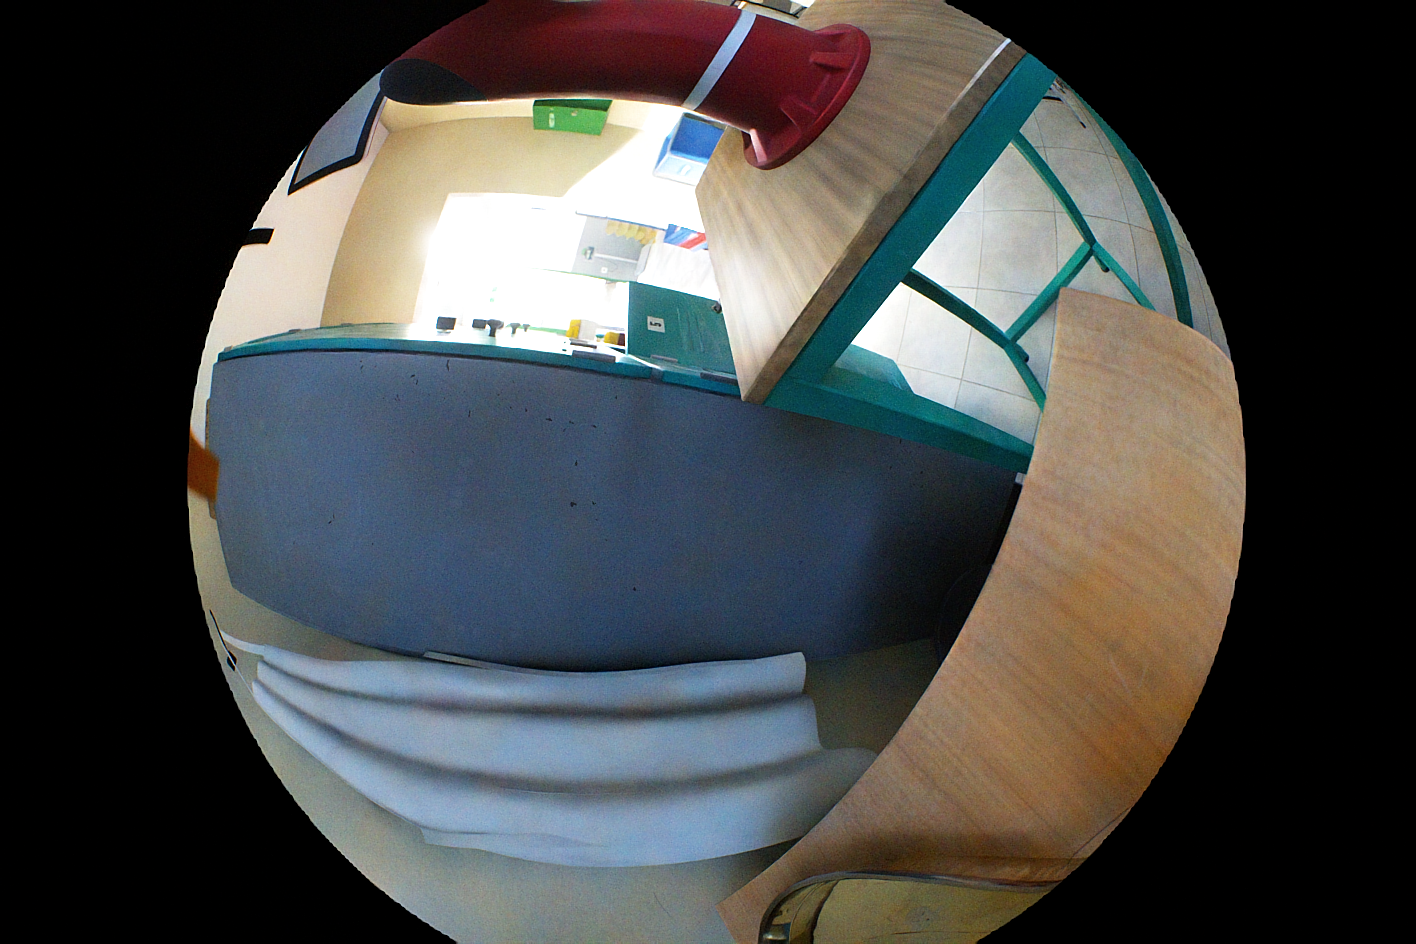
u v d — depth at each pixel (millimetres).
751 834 327
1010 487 812
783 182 264
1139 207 290
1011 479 803
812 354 265
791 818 347
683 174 2061
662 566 560
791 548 624
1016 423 884
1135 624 62
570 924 177
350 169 1016
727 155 396
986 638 119
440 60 73
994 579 122
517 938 118
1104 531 82
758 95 205
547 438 453
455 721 338
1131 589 67
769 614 657
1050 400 105
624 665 598
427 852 185
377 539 405
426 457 405
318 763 179
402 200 1565
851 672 736
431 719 323
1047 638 95
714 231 398
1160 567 57
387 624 440
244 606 266
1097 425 86
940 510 727
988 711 108
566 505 487
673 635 607
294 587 353
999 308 916
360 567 403
